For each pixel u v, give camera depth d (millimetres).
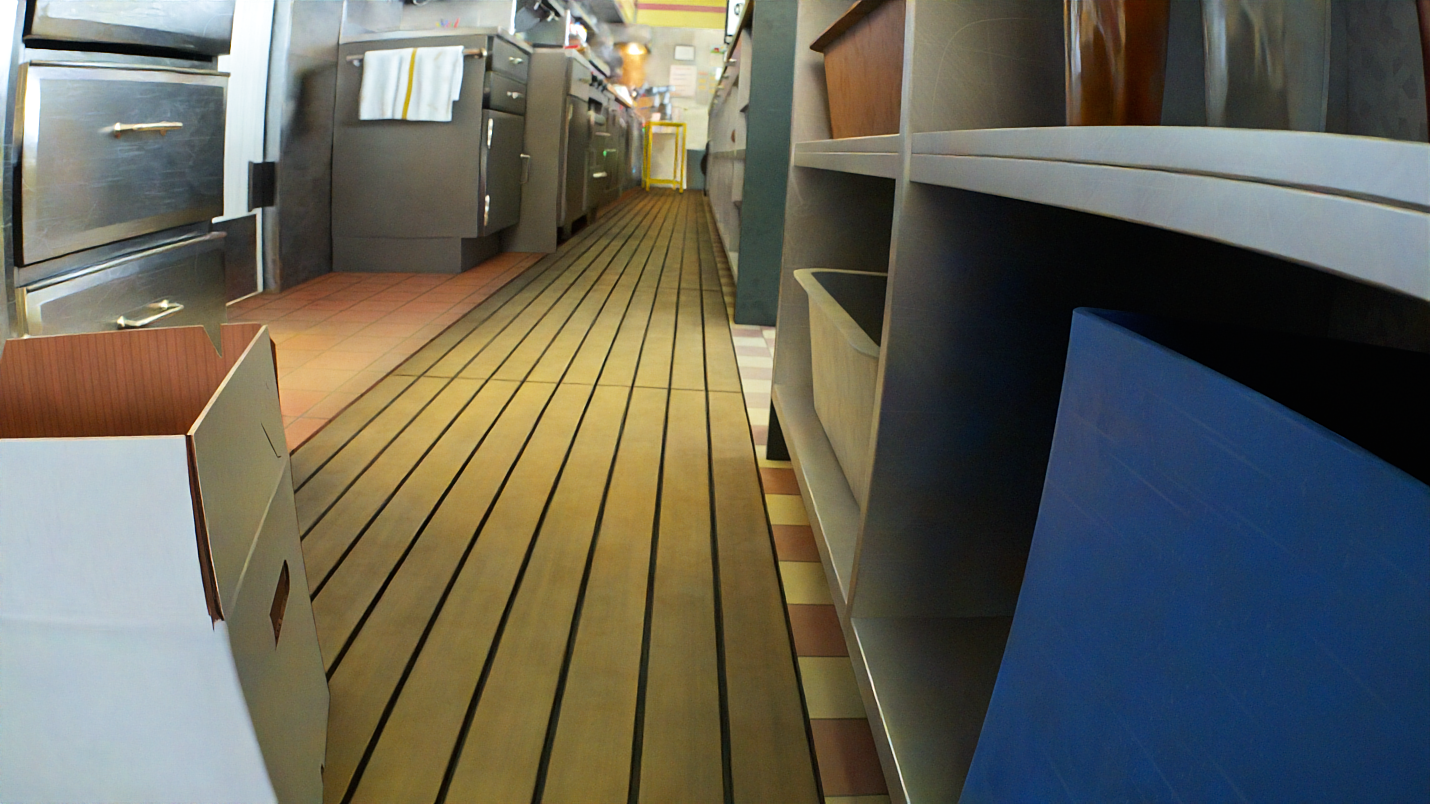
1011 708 327
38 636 307
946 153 438
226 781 365
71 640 315
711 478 1229
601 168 4811
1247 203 172
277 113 2263
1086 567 278
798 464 934
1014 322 548
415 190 2799
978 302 543
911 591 605
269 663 430
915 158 502
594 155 4227
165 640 334
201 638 341
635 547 975
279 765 405
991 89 502
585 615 820
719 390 1637
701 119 10374
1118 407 263
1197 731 194
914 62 497
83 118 704
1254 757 165
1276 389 319
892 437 569
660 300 2547
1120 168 242
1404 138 429
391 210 2817
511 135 3108
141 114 828
